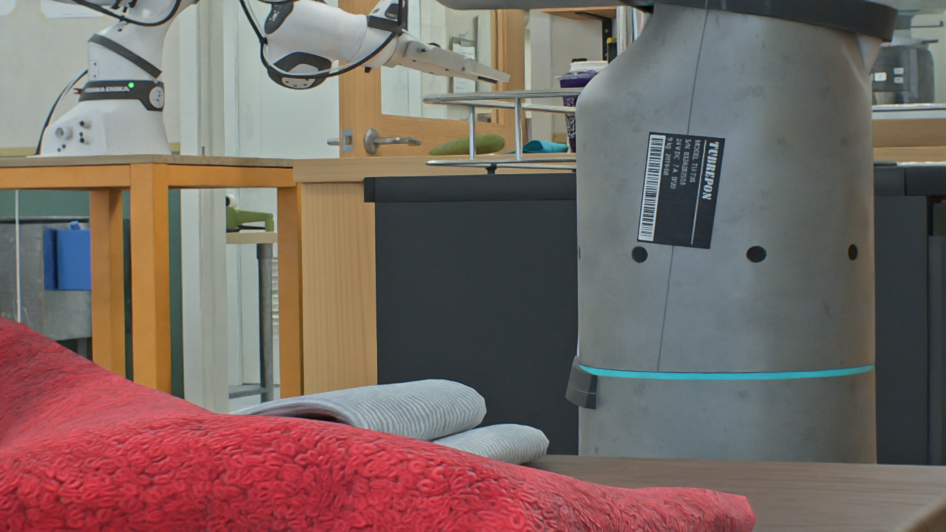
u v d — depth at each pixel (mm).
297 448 302
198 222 5709
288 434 304
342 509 300
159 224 3052
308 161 3075
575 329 1877
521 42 5339
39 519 303
